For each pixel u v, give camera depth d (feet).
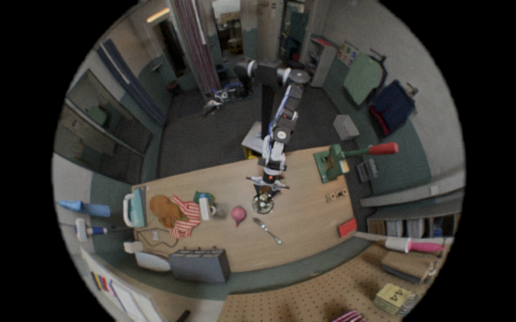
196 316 0.510
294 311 0.550
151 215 1.849
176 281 1.138
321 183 2.053
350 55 3.190
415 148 1.904
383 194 3.467
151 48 2.704
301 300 0.676
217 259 1.347
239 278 1.396
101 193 1.608
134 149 3.441
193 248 1.711
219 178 2.091
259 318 0.529
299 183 2.058
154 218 1.835
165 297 0.670
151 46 2.585
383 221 3.151
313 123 5.903
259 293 0.929
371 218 3.844
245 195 2.006
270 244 1.763
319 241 1.747
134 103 3.171
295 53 7.251
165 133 5.861
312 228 1.824
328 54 4.156
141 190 1.981
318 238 1.765
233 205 1.957
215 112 6.152
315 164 2.160
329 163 2.110
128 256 1.486
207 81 3.921
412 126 1.828
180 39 1.857
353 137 5.358
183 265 1.279
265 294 0.896
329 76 5.566
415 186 1.825
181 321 0.361
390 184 3.418
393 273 0.345
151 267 1.223
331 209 1.909
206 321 0.470
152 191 2.002
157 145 5.208
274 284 1.131
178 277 1.196
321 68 5.217
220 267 1.310
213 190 2.029
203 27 1.822
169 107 6.371
